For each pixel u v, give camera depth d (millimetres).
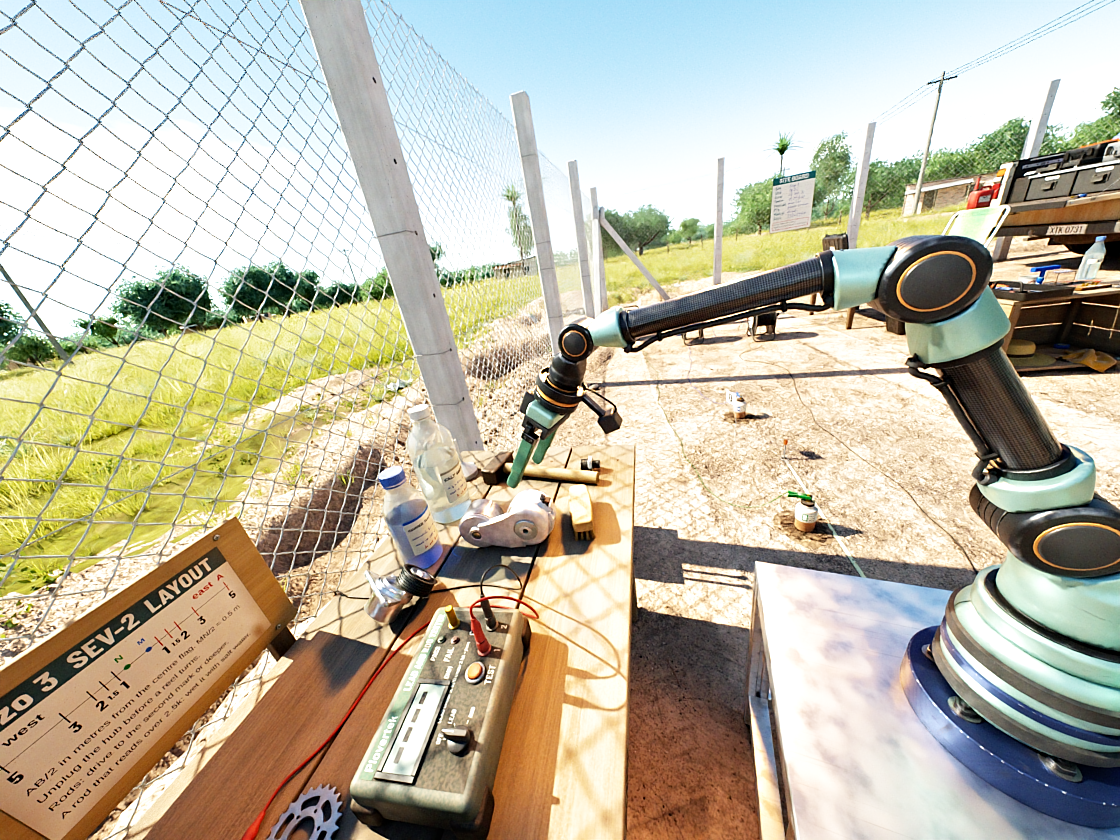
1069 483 281
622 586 527
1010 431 292
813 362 2873
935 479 1467
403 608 556
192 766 403
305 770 382
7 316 29795
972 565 1102
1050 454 288
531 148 2557
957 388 300
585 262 4771
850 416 2026
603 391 3057
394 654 488
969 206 4645
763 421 2136
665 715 883
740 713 862
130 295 37437
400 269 1146
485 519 618
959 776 384
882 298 282
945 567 1115
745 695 819
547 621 495
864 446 1749
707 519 1472
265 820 350
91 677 343
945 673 408
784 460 1742
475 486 847
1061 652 317
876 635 523
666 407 2546
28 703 309
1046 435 286
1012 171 4527
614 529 639
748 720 815
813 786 394
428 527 614
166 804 375
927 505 1350
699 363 3319
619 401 2793
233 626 459
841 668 492
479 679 383
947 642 405
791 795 392
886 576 1119
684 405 2528
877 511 1364
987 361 279
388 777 318
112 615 359
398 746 340
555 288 2938
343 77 953
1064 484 282
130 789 364
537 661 447
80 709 336
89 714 341
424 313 1194
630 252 6528
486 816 310
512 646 418
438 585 587
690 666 976
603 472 812
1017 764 354
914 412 1954
